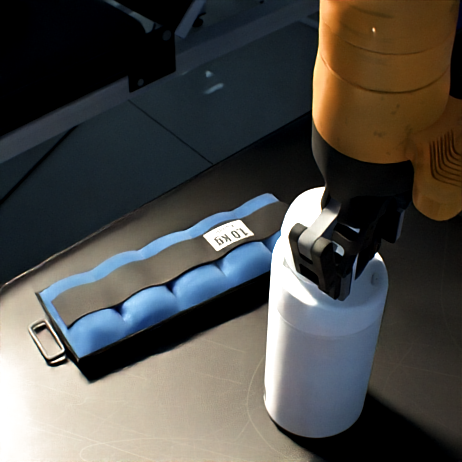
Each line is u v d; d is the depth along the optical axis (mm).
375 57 390
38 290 842
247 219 871
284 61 2148
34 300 832
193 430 720
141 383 757
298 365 645
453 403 740
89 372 765
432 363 775
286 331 631
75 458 696
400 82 401
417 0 367
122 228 913
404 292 843
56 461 693
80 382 757
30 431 715
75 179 1791
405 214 931
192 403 742
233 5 2380
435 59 397
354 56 396
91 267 868
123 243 895
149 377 763
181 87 2055
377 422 726
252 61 2147
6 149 1173
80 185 1776
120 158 1844
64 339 769
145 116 1963
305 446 708
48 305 796
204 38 1361
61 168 1819
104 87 1253
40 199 1742
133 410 735
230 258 828
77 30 1239
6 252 1623
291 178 975
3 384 752
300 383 659
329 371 641
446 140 428
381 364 775
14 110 1147
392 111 416
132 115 1967
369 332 627
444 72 415
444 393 749
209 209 936
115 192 1758
